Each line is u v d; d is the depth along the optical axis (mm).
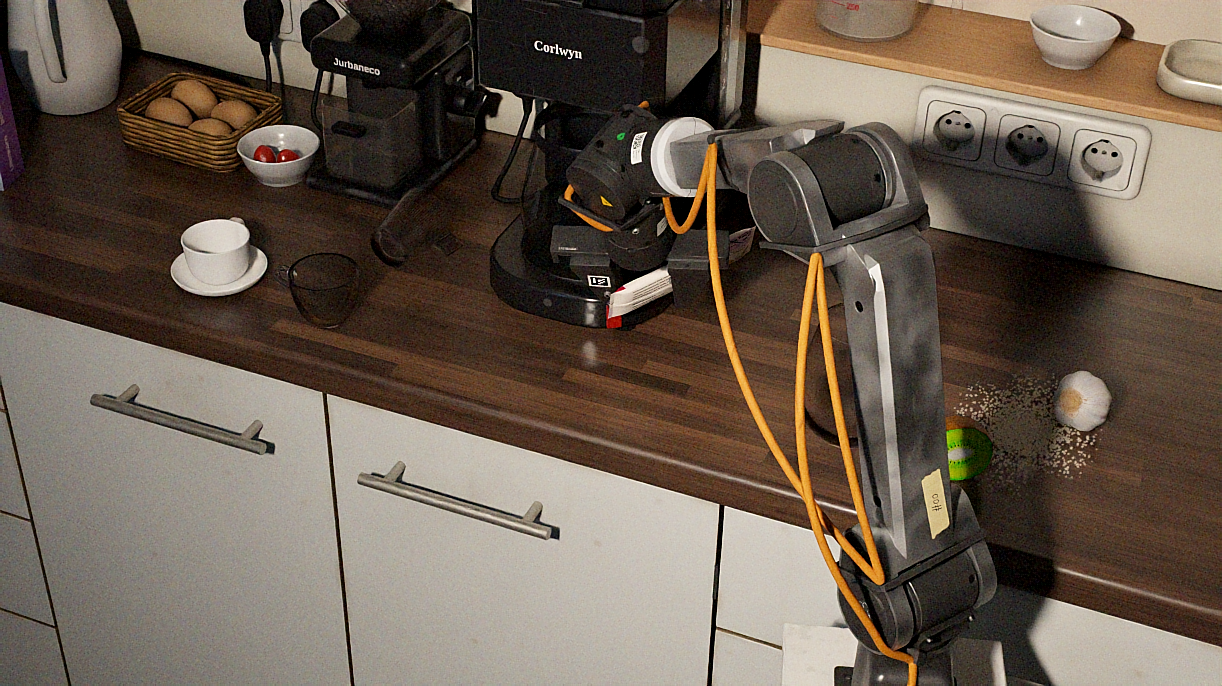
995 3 1741
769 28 1709
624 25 1401
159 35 2016
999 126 1651
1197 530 1370
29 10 1835
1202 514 1386
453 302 1617
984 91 1644
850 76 1691
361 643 1749
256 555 1740
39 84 1876
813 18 1731
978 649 1295
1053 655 1398
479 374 1524
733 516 1455
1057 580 1338
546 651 1643
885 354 1080
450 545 1616
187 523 1756
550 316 1583
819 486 1405
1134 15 1692
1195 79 1619
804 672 1272
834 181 1077
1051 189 1671
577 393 1503
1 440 1804
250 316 1592
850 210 1089
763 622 1508
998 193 1696
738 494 1421
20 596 1947
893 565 1129
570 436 1462
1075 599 1341
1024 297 1643
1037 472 1426
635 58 1414
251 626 1807
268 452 1648
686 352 1558
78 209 1743
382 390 1521
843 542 1104
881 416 1099
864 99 1699
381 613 1710
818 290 1062
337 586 1715
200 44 1999
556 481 1516
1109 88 1612
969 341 1581
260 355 1559
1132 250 1672
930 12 1748
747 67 1731
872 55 1663
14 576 1930
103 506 1796
